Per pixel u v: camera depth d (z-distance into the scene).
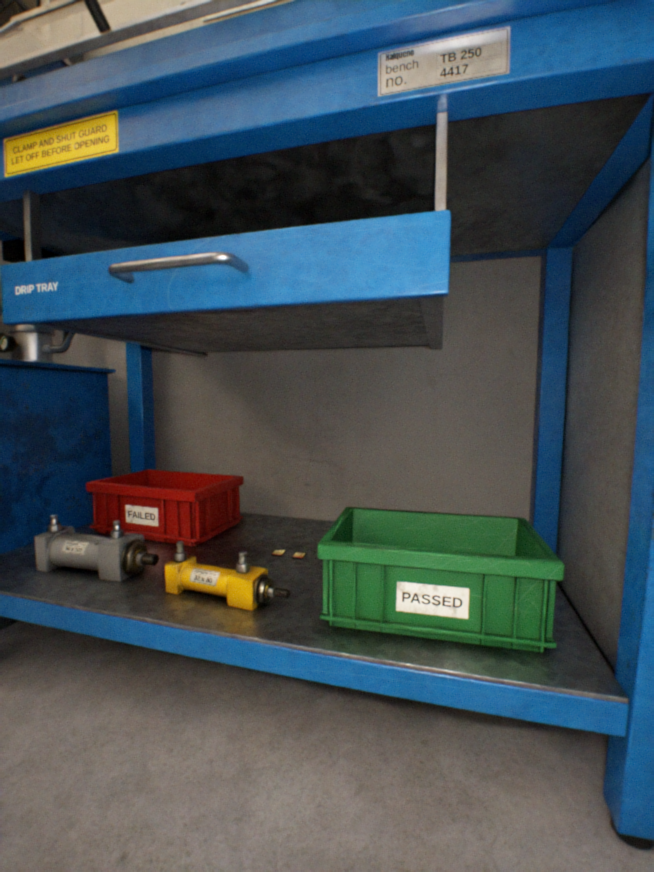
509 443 0.956
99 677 0.707
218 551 0.838
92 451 1.105
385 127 0.466
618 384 0.600
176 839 0.441
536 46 0.384
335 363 1.051
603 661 0.480
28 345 1.033
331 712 0.633
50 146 0.545
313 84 0.444
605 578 0.624
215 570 0.638
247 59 0.440
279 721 0.614
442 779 0.517
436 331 0.679
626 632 0.435
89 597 0.636
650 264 0.407
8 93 0.554
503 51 0.392
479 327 0.951
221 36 0.464
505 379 0.946
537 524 0.885
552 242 0.802
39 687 0.678
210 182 0.568
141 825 0.455
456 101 0.422
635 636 0.415
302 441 1.094
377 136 0.481
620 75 0.381
